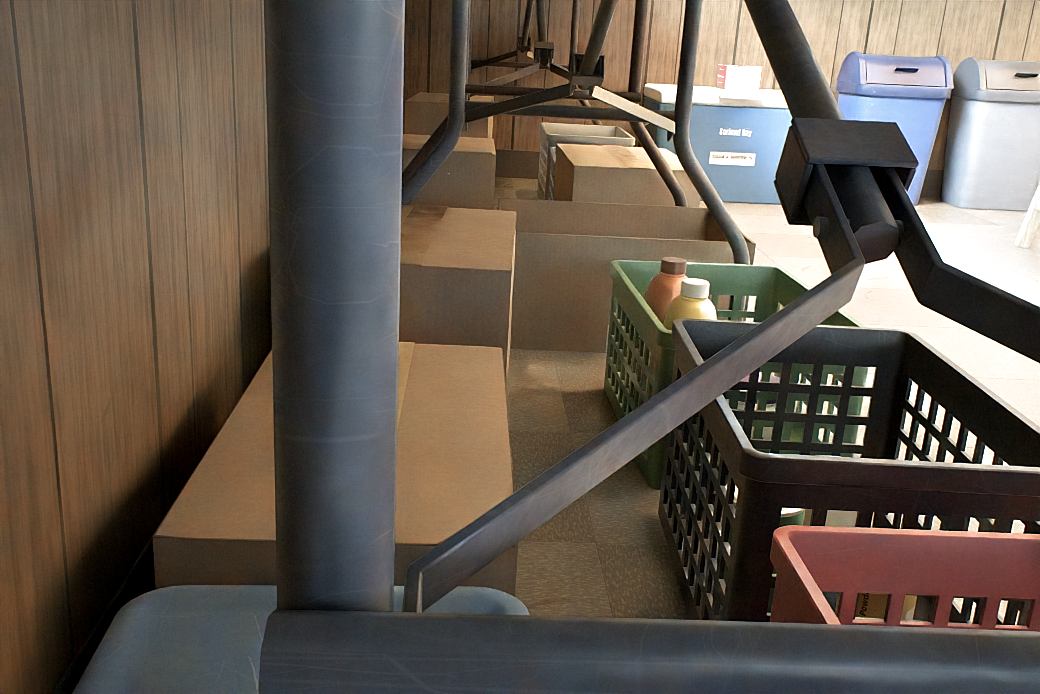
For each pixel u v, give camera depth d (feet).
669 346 3.738
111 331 2.361
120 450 2.457
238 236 3.614
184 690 1.613
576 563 3.369
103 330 2.309
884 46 11.619
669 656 0.624
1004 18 11.581
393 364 0.641
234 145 3.503
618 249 5.422
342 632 0.622
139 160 2.513
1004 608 3.259
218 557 2.101
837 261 1.156
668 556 3.450
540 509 0.860
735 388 3.604
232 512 2.189
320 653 0.611
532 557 3.391
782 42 1.506
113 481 2.417
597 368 5.333
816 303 1.065
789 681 0.626
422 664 0.614
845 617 2.336
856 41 11.590
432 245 3.983
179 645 1.725
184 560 2.098
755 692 0.624
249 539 2.093
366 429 0.634
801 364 3.816
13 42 1.817
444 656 0.615
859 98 11.010
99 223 2.259
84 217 2.171
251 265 3.848
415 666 0.614
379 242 0.604
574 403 4.813
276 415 0.647
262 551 2.099
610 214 6.474
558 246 5.406
